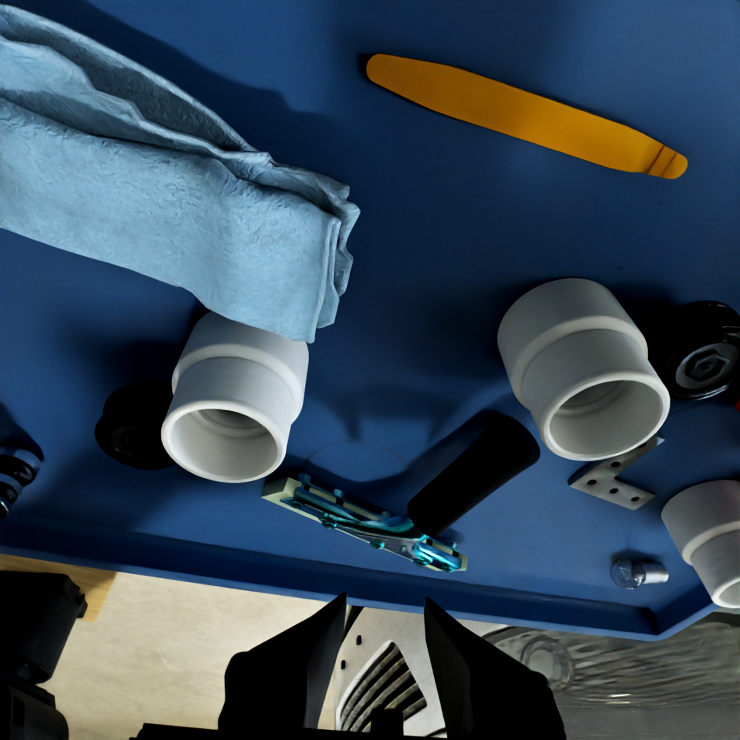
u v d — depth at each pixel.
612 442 0.205
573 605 0.423
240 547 0.361
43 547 0.326
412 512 0.283
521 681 0.164
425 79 0.165
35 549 0.323
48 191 0.151
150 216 0.157
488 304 0.227
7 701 0.281
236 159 0.154
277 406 0.197
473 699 0.163
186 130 0.163
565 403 0.222
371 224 0.202
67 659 2.609
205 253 0.164
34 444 0.286
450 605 0.389
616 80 0.168
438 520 0.275
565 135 0.176
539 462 0.302
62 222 0.159
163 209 0.155
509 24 0.158
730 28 0.158
